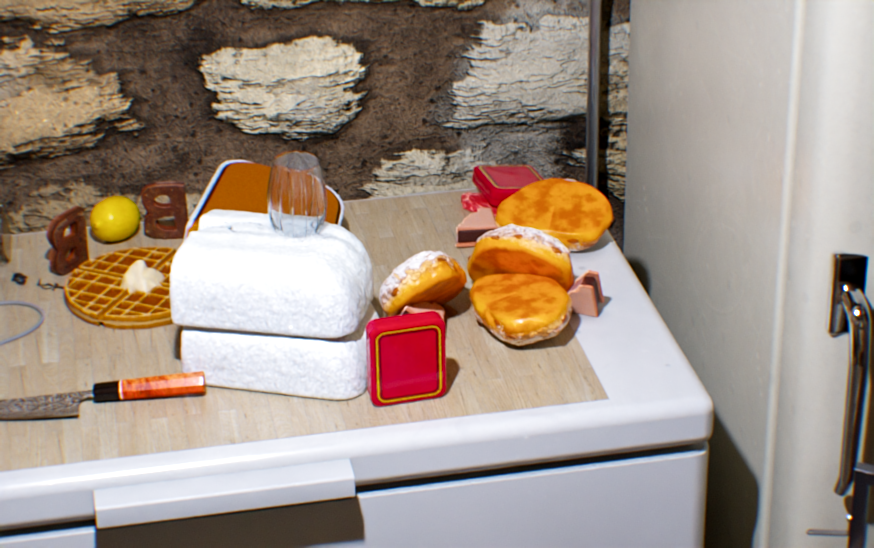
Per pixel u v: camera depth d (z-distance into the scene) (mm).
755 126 2191
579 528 2169
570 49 2710
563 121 2769
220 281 2103
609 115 2772
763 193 2188
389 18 2649
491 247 2268
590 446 2116
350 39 2650
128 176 2682
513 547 2163
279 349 2120
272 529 2092
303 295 2086
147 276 2331
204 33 2614
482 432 2086
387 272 2389
